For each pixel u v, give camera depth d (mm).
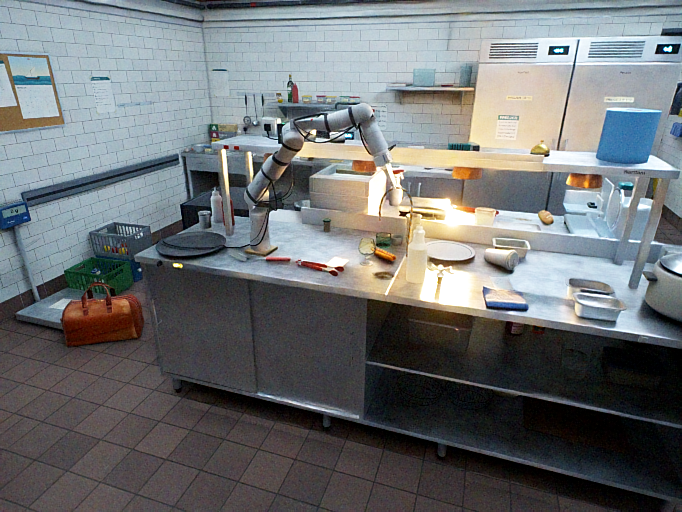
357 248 2320
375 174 2738
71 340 3007
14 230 3267
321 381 2202
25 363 2861
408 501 1958
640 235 2249
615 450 2011
